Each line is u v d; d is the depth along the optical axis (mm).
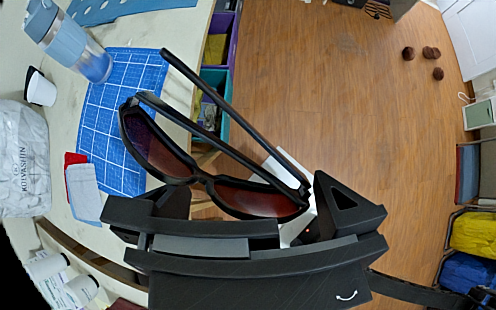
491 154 1151
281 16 1261
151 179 279
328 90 1199
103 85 287
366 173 1131
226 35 1055
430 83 1387
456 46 1546
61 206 198
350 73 1252
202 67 866
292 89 1162
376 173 1141
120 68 301
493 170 1089
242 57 1153
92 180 237
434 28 1587
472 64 1353
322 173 125
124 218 58
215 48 1037
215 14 926
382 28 1405
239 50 1160
